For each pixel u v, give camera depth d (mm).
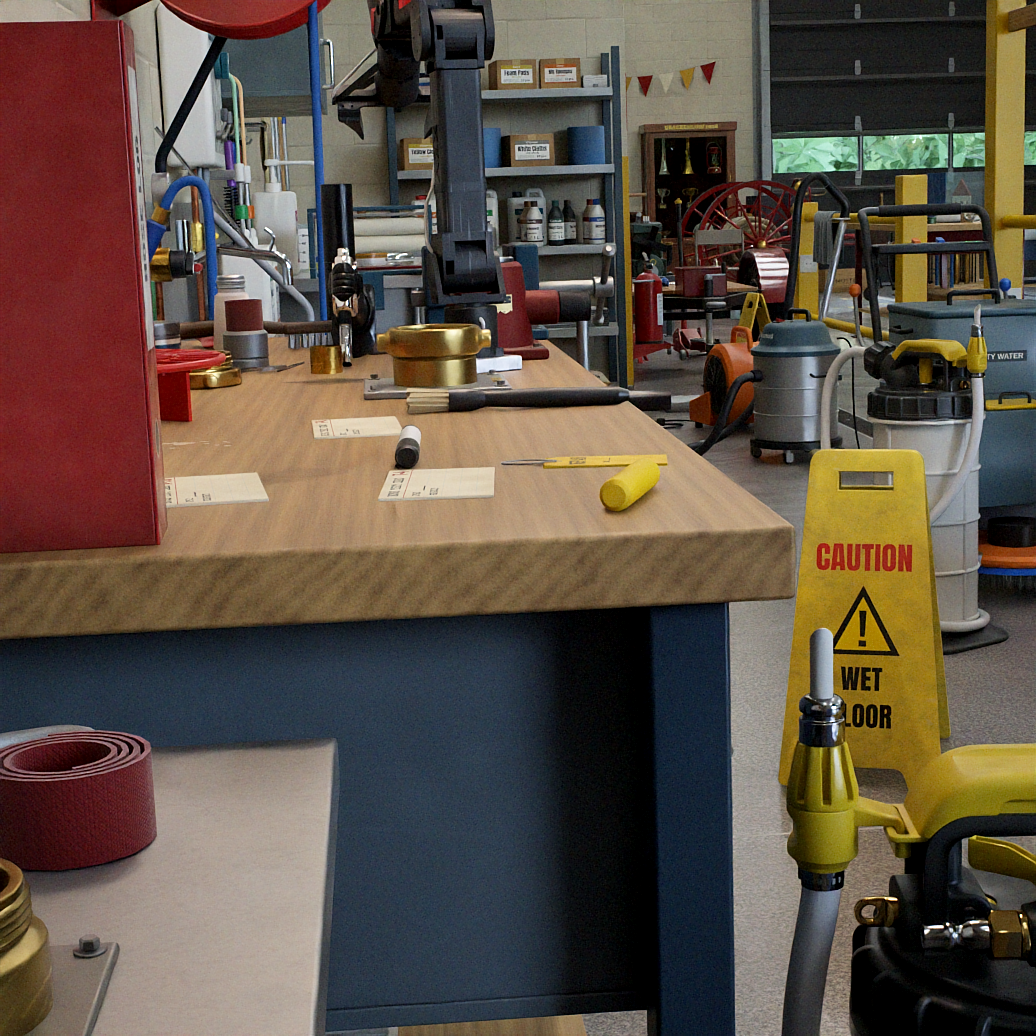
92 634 1038
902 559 3363
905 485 3374
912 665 3341
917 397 4266
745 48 20535
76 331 1038
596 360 9727
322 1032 690
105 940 739
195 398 1905
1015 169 5914
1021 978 1091
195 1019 664
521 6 9379
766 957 2627
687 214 18542
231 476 1318
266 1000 678
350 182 9457
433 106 2088
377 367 2204
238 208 4615
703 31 20463
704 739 1103
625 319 9245
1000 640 4394
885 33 20579
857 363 11695
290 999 678
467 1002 1178
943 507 4267
